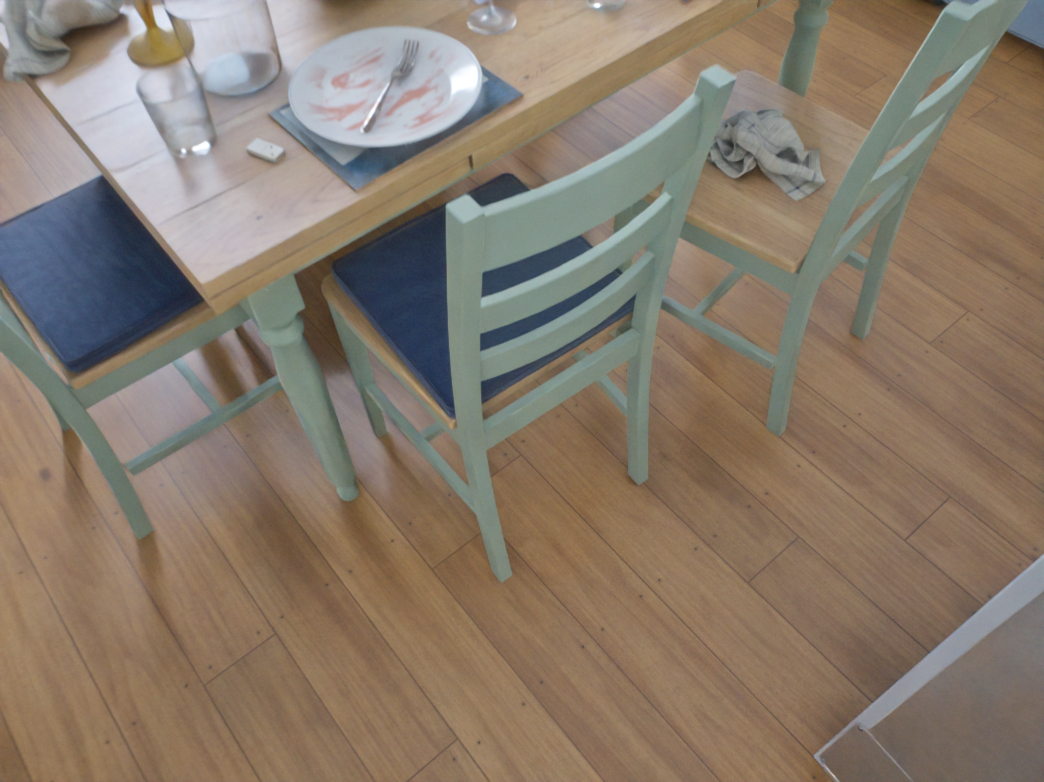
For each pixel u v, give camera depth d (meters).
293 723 1.456
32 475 1.753
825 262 1.375
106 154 1.155
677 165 0.999
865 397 1.804
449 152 1.143
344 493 1.671
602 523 1.653
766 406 1.798
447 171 1.163
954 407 1.784
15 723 1.470
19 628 1.567
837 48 2.511
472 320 0.991
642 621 1.540
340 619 1.558
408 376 1.300
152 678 1.507
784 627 1.526
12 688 1.505
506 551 1.535
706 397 1.816
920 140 1.329
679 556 1.610
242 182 1.116
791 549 1.612
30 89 2.505
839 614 1.537
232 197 1.099
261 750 1.432
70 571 1.628
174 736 1.450
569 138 2.316
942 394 1.803
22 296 1.377
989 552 1.598
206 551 1.644
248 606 1.577
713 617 1.540
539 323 1.307
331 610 1.568
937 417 1.771
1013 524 1.629
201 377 1.885
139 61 1.264
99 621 1.570
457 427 1.272
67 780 1.415
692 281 2.006
